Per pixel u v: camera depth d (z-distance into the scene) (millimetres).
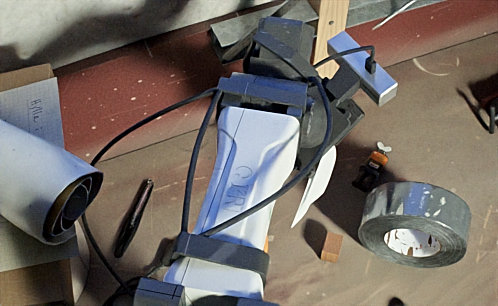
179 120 995
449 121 1038
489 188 968
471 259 904
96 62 827
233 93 533
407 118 1041
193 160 467
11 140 539
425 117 1042
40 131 624
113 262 905
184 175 984
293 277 893
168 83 913
